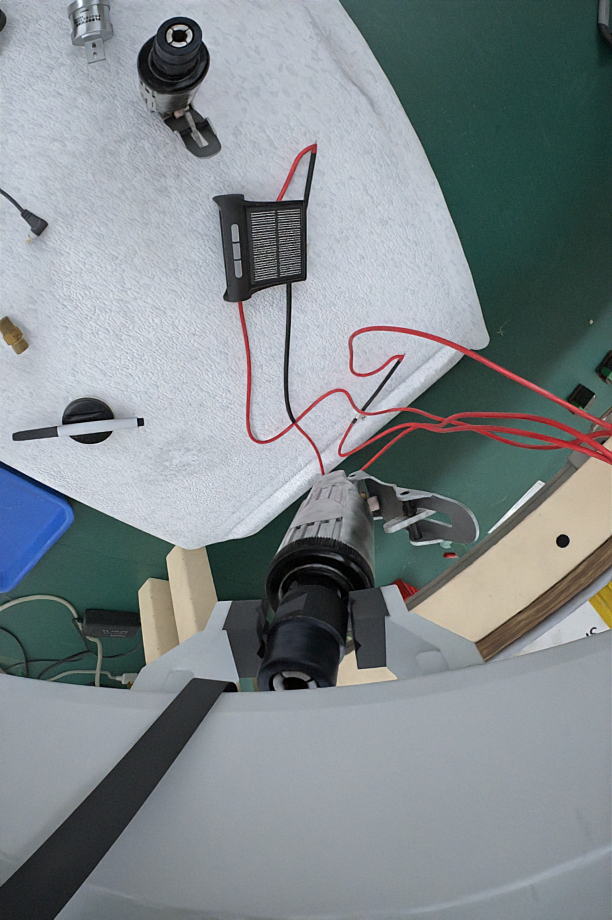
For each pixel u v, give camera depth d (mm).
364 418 468
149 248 259
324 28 169
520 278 439
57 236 224
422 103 255
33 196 196
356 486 186
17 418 306
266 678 81
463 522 127
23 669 677
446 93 251
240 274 276
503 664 55
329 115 226
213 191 246
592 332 571
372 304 365
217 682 61
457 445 648
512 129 288
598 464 205
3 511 399
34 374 288
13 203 189
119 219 235
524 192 348
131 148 203
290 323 346
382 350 410
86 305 269
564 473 389
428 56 220
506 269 422
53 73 140
